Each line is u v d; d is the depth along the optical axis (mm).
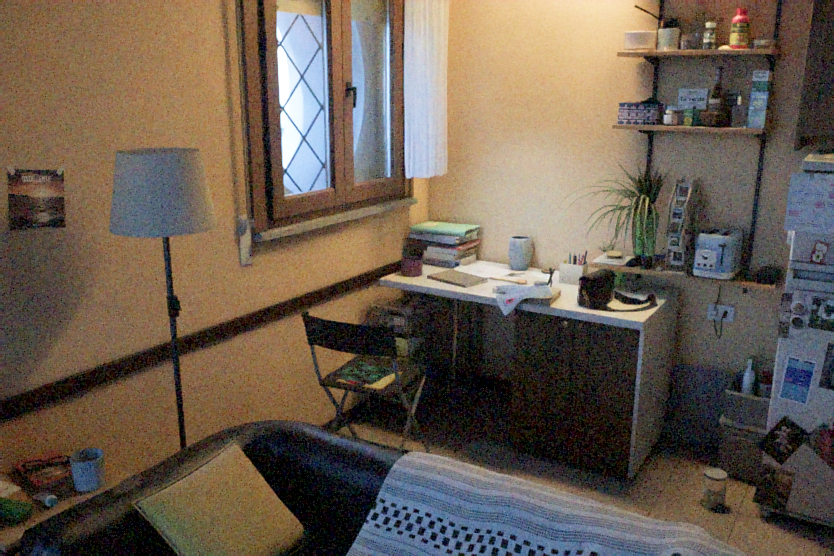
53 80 2279
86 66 2365
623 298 3358
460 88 4019
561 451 3470
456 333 3937
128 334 2645
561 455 3475
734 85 3313
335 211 3557
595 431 3363
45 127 2279
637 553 1752
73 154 2370
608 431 3329
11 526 1966
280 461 2319
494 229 4096
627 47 3307
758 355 3509
